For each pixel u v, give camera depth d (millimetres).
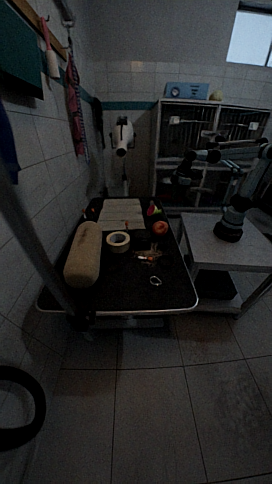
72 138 1006
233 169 778
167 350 834
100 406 627
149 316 1011
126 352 826
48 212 727
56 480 445
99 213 1002
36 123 602
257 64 1568
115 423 581
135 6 1239
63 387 679
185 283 545
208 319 983
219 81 1614
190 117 1830
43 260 258
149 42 1407
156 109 1439
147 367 764
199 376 724
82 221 915
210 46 1429
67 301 347
